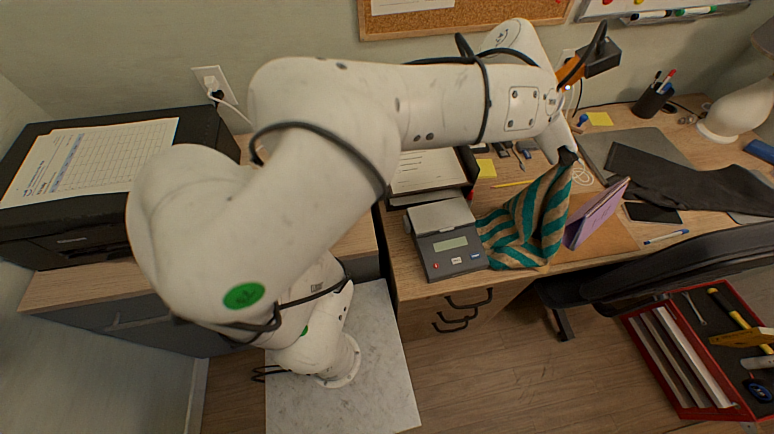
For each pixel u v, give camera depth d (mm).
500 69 281
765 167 963
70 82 736
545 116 327
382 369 692
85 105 788
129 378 903
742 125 946
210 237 165
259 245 176
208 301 178
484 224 825
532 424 1198
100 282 665
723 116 965
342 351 535
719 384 1049
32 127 688
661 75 1096
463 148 848
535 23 823
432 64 304
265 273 189
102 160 631
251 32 722
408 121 269
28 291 652
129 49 702
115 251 659
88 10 629
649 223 837
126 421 869
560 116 437
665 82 1031
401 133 273
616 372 1304
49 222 553
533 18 816
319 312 451
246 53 759
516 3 775
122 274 676
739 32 1004
